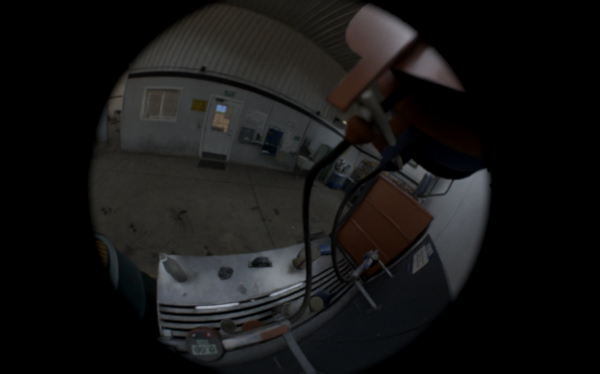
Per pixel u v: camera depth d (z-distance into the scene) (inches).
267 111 133.41
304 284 25.15
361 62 3.10
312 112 158.05
